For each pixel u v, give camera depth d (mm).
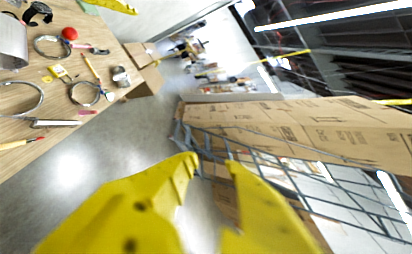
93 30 526
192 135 2699
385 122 1269
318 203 6352
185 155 75
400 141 1214
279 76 9537
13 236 643
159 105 2492
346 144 1433
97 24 572
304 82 7715
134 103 1921
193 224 1632
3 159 191
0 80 231
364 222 5393
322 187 6823
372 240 4967
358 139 1363
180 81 4574
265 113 1969
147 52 1673
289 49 6353
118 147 1347
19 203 704
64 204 835
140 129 1742
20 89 247
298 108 1844
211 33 12396
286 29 6344
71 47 388
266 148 1947
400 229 4965
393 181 1251
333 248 5109
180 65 5981
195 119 2547
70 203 859
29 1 360
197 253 1458
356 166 1468
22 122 226
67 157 970
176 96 3485
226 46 11313
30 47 300
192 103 3400
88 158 1077
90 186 992
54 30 376
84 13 537
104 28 602
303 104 1877
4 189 689
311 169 4723
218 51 12726
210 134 2425
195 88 6035
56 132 258
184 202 1703
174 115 2793
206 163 2451
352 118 1426
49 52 330
